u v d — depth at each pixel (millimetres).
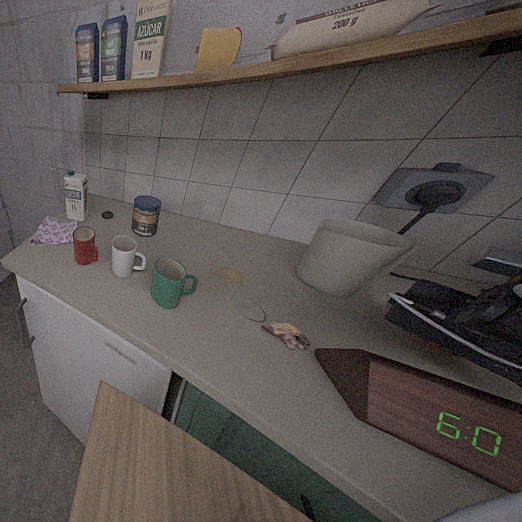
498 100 502
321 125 598
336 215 654
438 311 398
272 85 610
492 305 304
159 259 507
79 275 583
